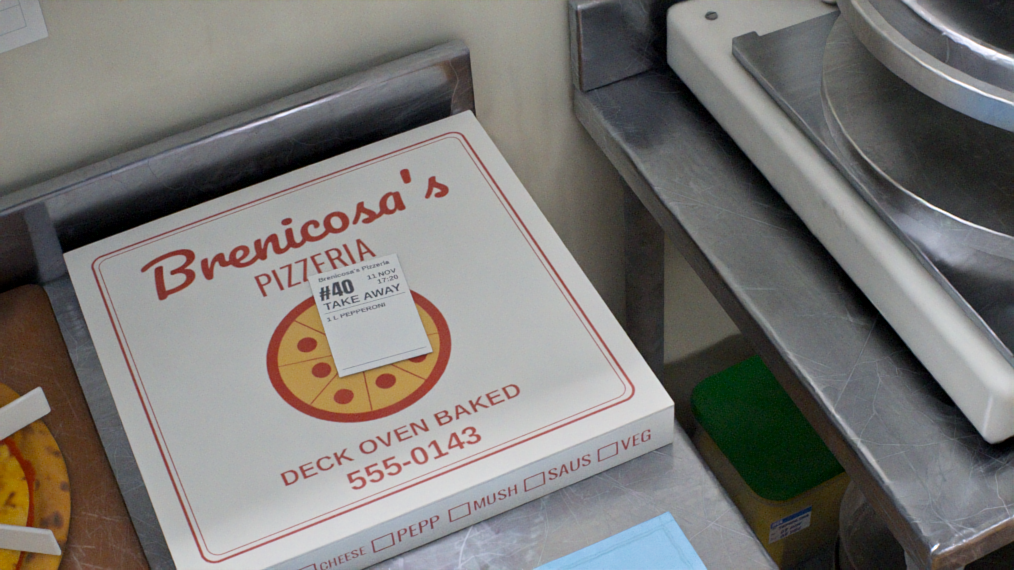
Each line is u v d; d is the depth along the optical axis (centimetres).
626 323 172.3
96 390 126.6
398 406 118.1
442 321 123.7
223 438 116.8
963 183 121.8
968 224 118.9
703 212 139.8
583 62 148.9
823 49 137.3
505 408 117.5
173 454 116.0
